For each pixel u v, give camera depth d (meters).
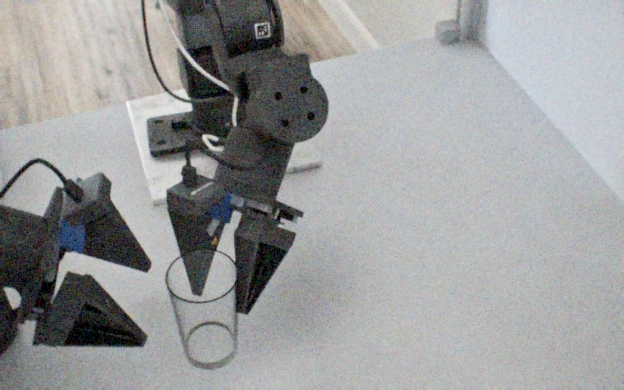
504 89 1.182
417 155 1.083
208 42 0.987
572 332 0.864
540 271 0.927
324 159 1.085
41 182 1.074
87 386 0.839
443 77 1.210
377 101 1.174
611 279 0.914
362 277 0.931
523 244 0.959
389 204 1.017
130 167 1.089
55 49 2.694
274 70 0.690
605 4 0.942
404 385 0.824
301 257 0.958
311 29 2.720
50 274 0.667
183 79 1.046
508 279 0.920
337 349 0.860
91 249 0.777
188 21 0.967
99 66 2.610
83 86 2.532
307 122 0.698
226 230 0.995
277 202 0.743
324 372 0.840
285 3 2.851
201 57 1.001
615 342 0.852
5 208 0.694
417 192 1.031
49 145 1.131
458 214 0.999
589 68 1.005
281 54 0.771
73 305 0.666
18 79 2.575
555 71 1.083
